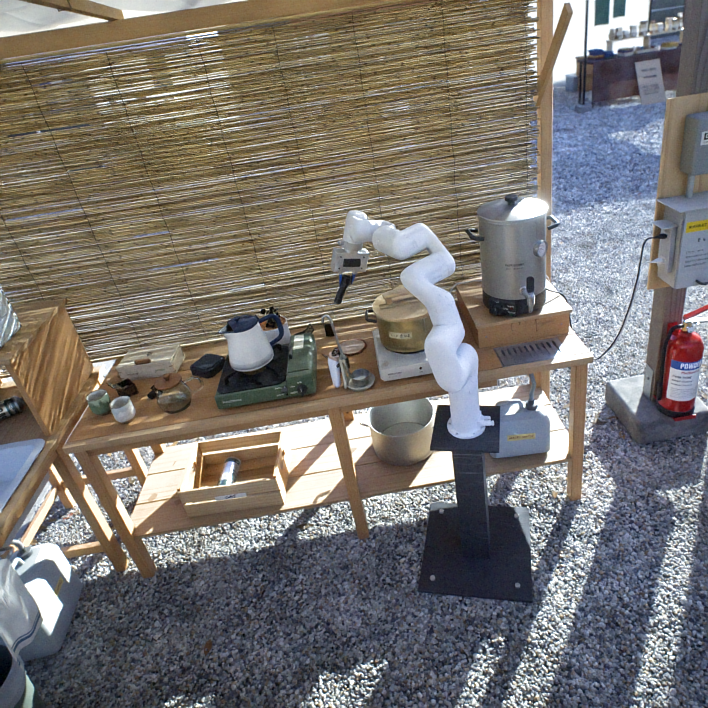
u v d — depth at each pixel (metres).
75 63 1.771
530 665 1.731
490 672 1.721
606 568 1.977
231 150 1.946
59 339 2.074
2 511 1.627
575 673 1.689
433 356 1.575
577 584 1.937
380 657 1.824
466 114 1.971
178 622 2.016
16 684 1.632
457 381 1.588
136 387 2.039
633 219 4.729
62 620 2.015
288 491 2.187
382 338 1.950
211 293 2.203
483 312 2.024
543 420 2.099
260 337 1.888
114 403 1.892
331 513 2.365
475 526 1.982
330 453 2.345
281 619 1.971
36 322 1.974
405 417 2.435
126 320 2.219
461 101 1.950
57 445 1.900
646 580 1.921
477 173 2.083
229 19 1.770
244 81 1.847
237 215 2.062
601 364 3.021
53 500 2.481
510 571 2.002
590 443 2.521
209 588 2.121
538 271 1.897
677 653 1.701
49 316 2.009
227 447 2.328
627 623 1.813
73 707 1.815
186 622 2.019
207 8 1.749
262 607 2.029
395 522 2.274
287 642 1.900
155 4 1.580
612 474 2.349
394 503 2.362
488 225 1.840
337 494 2.138
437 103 1.945
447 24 1.831
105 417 1.942
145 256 2.099
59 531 2.478
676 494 2.211
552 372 3.041
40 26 1.723
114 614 2.079
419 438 2.170
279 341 2.132
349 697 1.715
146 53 1.778
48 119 1.838
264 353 1.901
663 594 1.871
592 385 2.880
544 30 1.884
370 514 2.331
